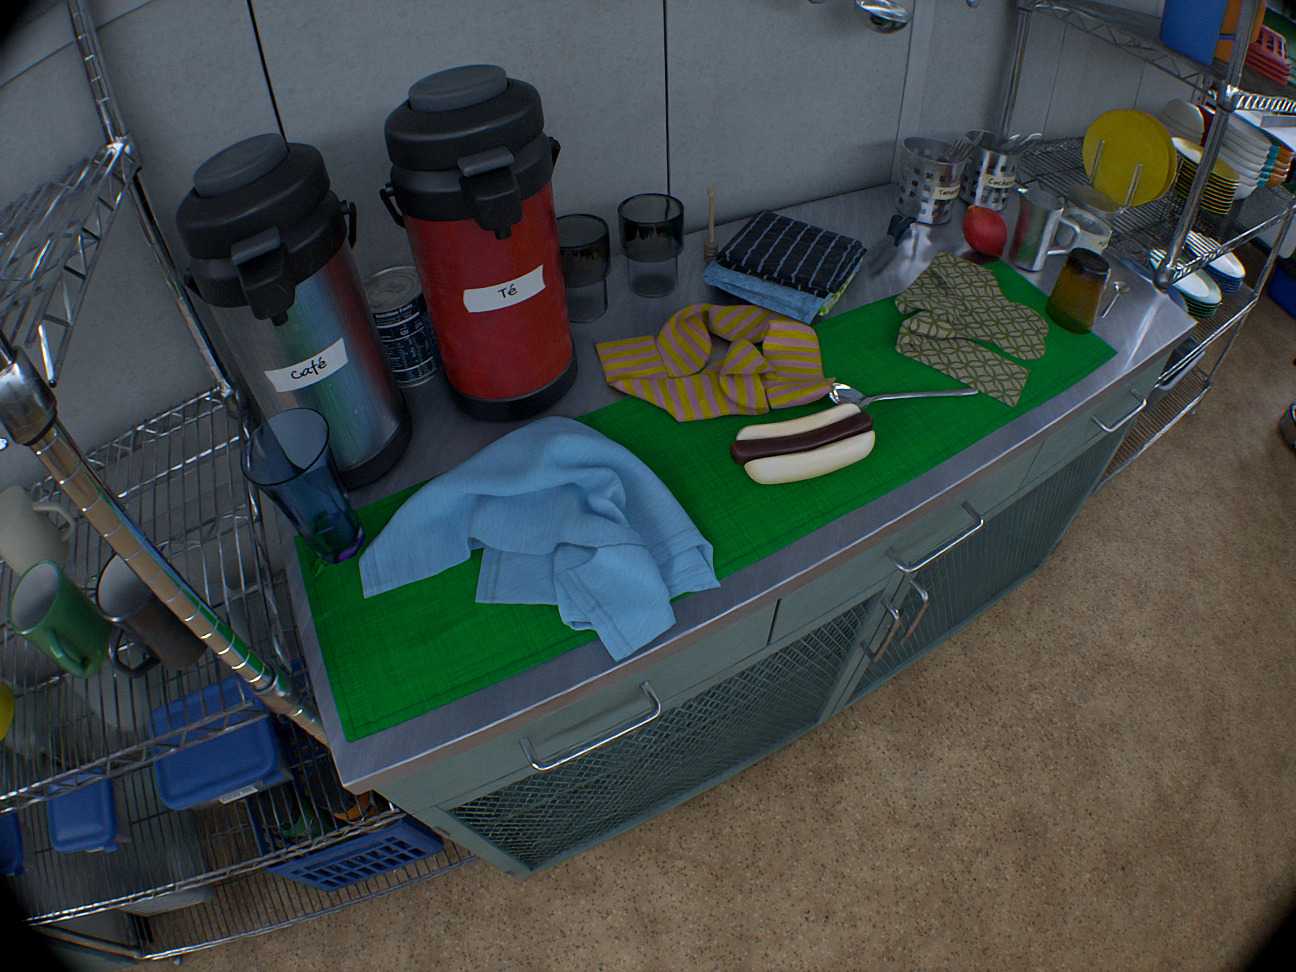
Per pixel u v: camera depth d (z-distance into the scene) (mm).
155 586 364
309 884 919
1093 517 1681
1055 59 1077
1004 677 1404
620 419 732
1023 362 785
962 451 693
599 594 582
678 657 646
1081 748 1263
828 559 616
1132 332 835
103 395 667
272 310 460
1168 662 1368
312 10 530
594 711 641
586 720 648
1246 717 1222
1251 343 2231
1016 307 856
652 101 812
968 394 738
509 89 522
